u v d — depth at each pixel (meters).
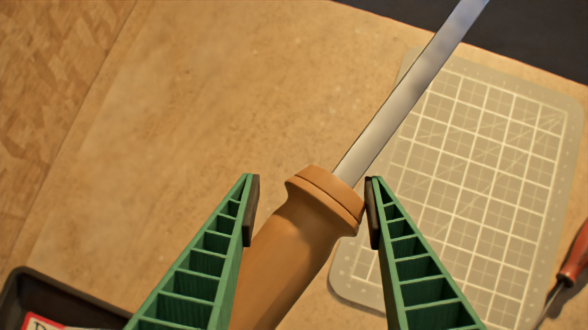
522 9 1.597
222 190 0.536
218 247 0.159
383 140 0.188
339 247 0.512
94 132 0.560
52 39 0.487
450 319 0.130
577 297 0.491
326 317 0.497
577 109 0.544
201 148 0.550
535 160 0.530
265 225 0.180
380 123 0.188
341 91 0.563
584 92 0.553
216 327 0.122
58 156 0.554
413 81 0.191
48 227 0.532
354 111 0.556
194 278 0.140
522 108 0.547
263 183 0.537
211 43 0.586
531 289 0.492
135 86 0.574
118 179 0.544
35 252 0.525
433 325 0.130
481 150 0.535
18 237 0.530
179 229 0.527
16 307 0.503
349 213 0.177
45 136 0.527
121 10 0.585
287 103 0.561
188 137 0.554
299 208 0.179
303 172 0.183
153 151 0.551
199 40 0.587
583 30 1.570
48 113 0.520
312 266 0.176
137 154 0.551
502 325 0.484
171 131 0.557
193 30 0.591
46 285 0.504
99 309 0.496
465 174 0.528
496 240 0.508
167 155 0.549
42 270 0.519
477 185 0.524
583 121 0.540
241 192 0.189
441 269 0.141
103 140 0.557
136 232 0.527
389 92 0.561
